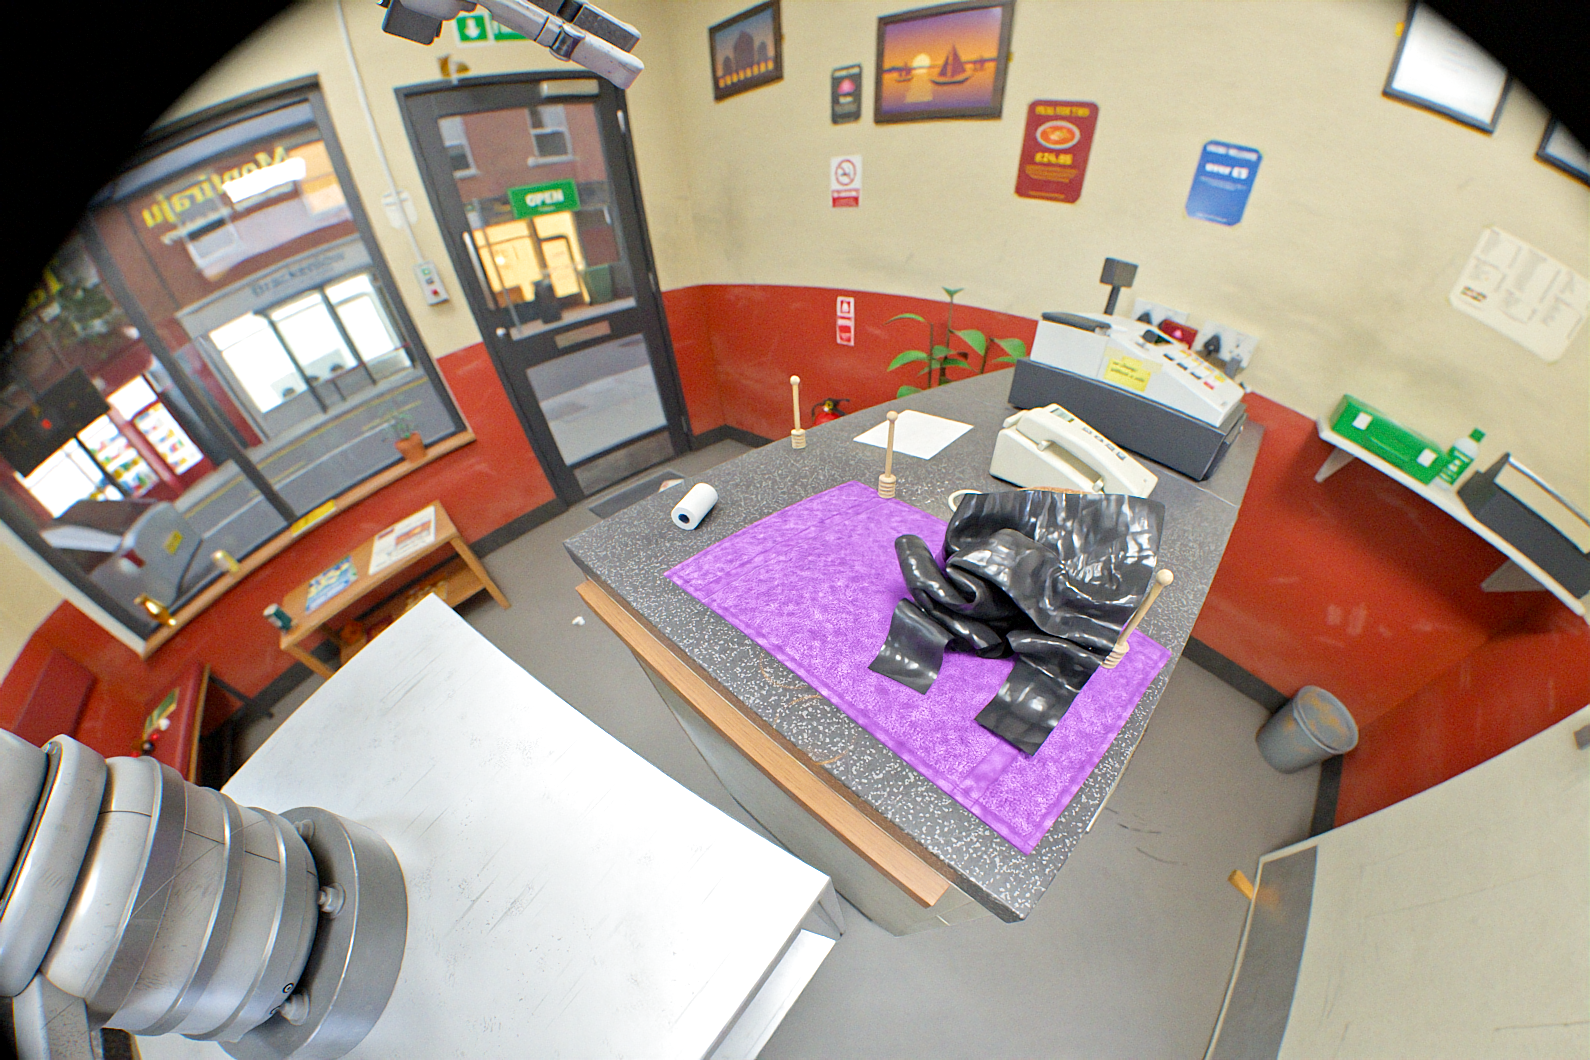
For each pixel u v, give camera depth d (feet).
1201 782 4.151
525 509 6.400
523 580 5.907
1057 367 2.130
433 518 4.531
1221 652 4.766
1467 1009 1.048
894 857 1.016
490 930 0.762
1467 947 1.239
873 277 4.331
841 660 1.195
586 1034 0.665
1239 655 4.605
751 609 1.305
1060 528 1.141
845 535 1.531
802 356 5.919
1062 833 0.933
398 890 0.760
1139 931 3.308
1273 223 1.820
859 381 5.662
